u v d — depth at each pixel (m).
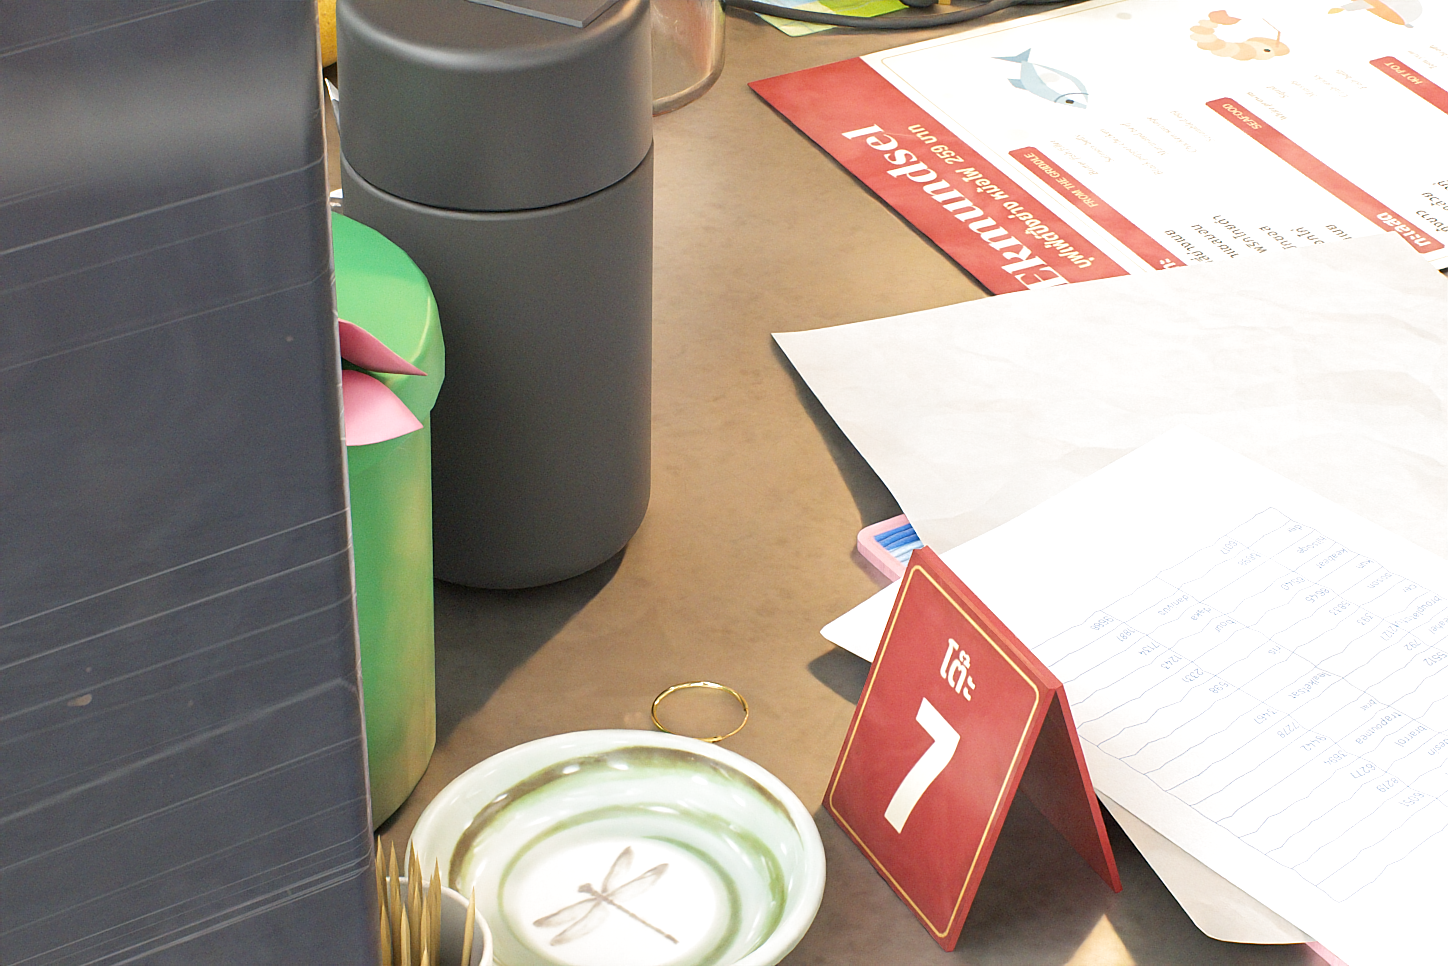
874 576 0.871
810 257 1.012
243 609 0.316
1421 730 0.808
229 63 0.285
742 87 1.108
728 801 0.768
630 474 0.858
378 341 0.693
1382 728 0.809
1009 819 0.787
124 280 0.290
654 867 0.759
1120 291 0.992
